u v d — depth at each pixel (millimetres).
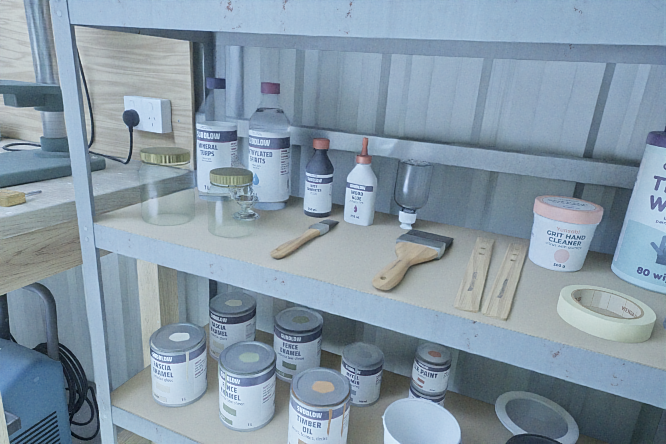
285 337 977
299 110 1052
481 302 603
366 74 958
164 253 742
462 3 471
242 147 1142
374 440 866
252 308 1054
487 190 934
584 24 435
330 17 530
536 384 1002
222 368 840
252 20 571
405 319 594
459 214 959
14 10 1246
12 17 1256
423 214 988
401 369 1115
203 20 599
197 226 810
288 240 773
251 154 897
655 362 499
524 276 694
